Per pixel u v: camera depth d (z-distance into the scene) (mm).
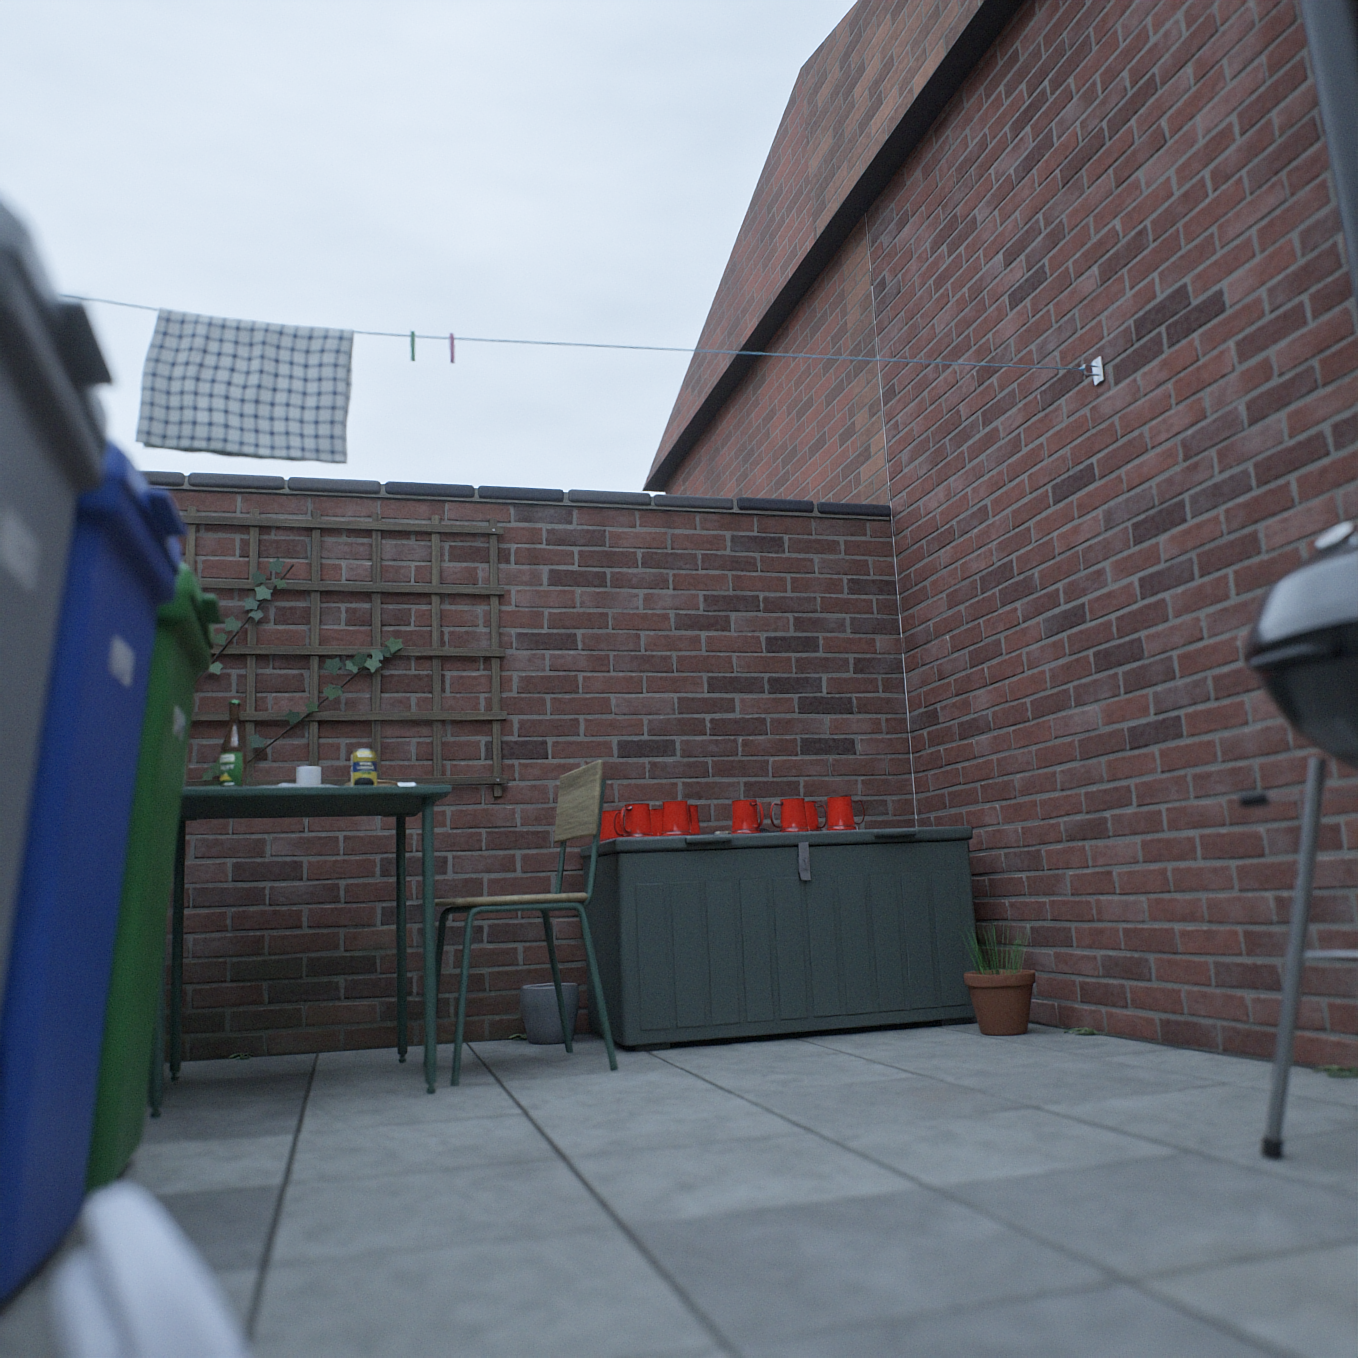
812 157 4909
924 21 3930
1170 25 2905
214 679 3699
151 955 1990
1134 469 3056
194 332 2543
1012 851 3624
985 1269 1304
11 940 1289
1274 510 2582
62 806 1340
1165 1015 2929
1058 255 3390
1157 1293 1201
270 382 2578
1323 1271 1227
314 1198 1764
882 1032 3483
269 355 2584
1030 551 3534
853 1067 2840
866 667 4309
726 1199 1668
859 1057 3010
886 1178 1745
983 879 3790
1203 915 2799
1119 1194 1579
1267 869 2598
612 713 4026
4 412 987
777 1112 2307
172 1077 3070
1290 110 2524
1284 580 1645
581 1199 1704
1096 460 3215
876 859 3576
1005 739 3669
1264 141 2602
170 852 2129
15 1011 1281
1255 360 2640
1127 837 3084
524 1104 2531
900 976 3523
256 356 2573
